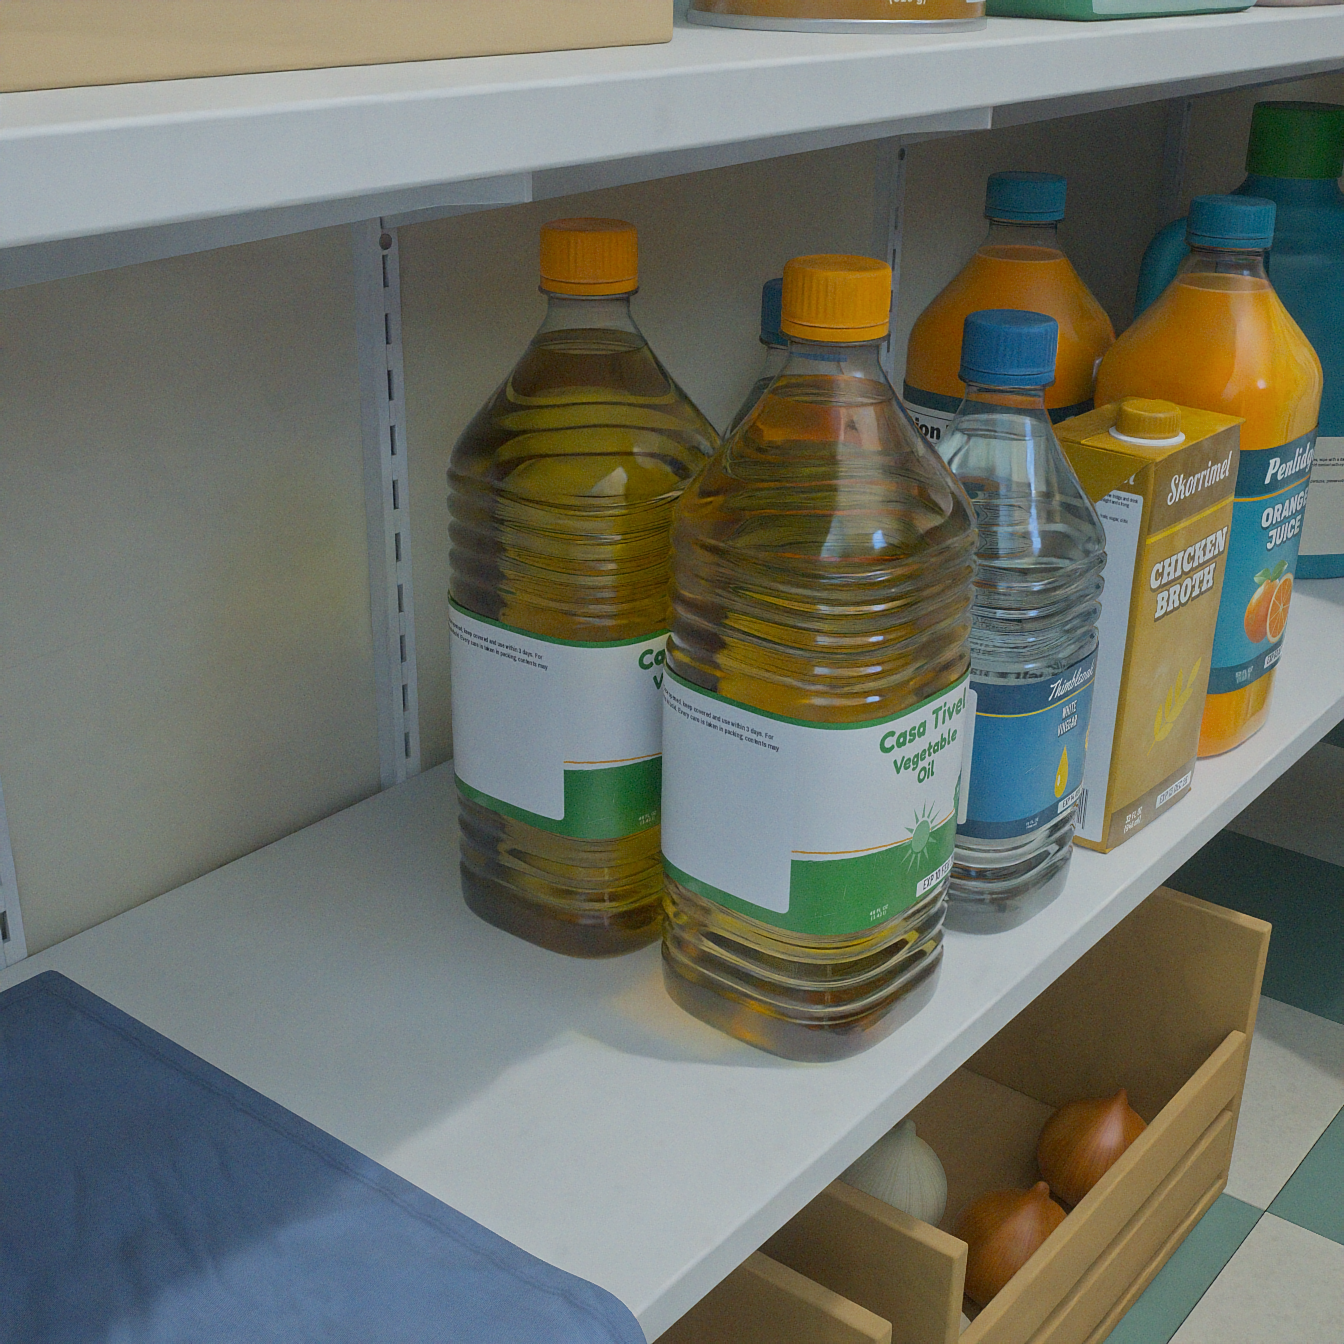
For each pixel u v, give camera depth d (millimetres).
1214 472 788
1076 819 818
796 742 609
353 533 822
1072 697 724
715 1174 606
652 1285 556
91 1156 607
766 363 1046
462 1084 649
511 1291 551
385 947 733
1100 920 776
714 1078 655
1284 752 928
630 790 694
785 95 445
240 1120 626
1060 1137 1051
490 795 717
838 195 1060
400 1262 562
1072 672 718
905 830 638
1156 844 825
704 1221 584
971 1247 971
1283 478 862
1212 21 635
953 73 504
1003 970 725
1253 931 1030
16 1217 578
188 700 771
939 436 934
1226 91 1361
